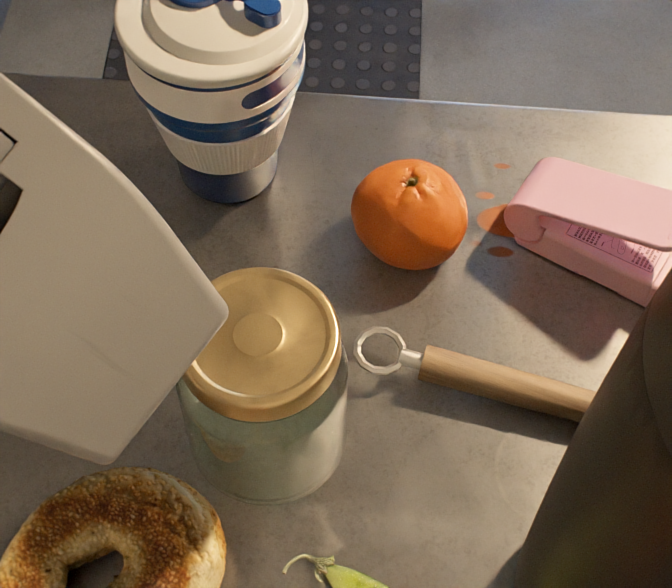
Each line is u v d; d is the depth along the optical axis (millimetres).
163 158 665
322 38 1869
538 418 583
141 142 671
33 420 338
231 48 539
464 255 633
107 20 1892
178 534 518
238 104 555
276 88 562
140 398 355
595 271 614
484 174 662
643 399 333
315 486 563
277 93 566
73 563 524
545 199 606
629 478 350
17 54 1853
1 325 329
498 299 619
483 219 646
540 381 574
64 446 346
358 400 587
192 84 538
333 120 681
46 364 335
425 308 616
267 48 543
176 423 580
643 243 577
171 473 566
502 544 549
